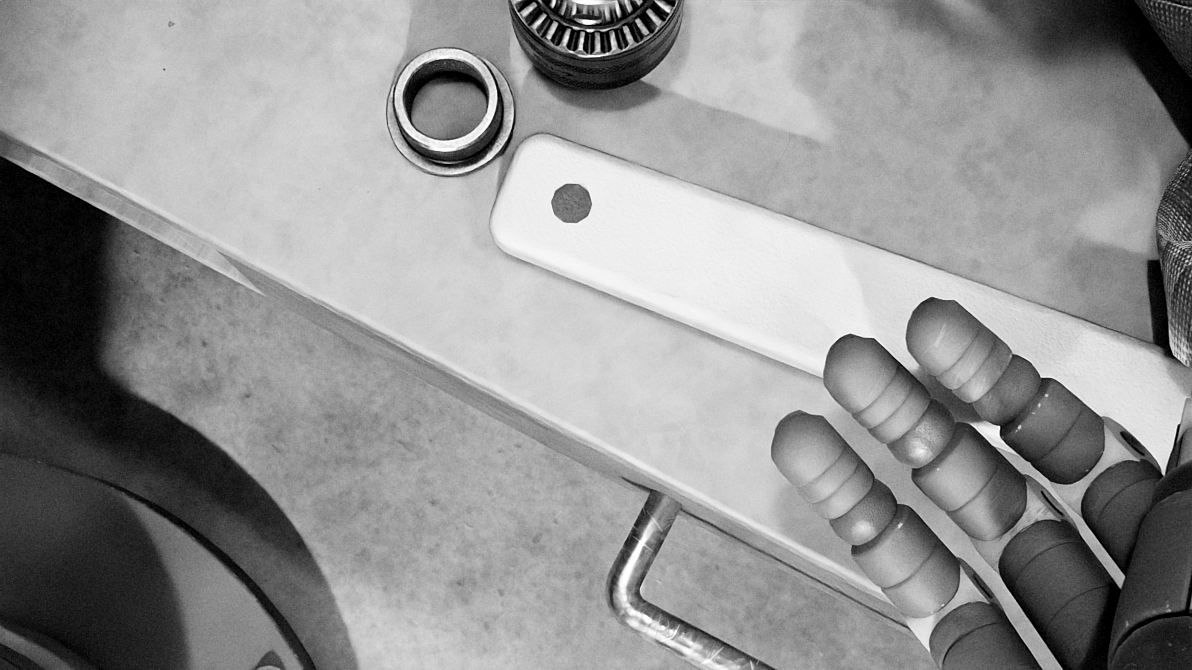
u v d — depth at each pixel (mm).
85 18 490
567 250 466
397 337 478
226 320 1291
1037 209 480
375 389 1283
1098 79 484
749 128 483
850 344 413
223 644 1216
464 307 479
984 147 482
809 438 408
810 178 481
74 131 486
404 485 1275
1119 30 485
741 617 1260
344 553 1269
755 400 474
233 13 489
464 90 486
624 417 474
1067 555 406
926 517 470
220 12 489
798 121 483
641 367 476
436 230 481
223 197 483
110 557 1225
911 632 588
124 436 1282
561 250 466
